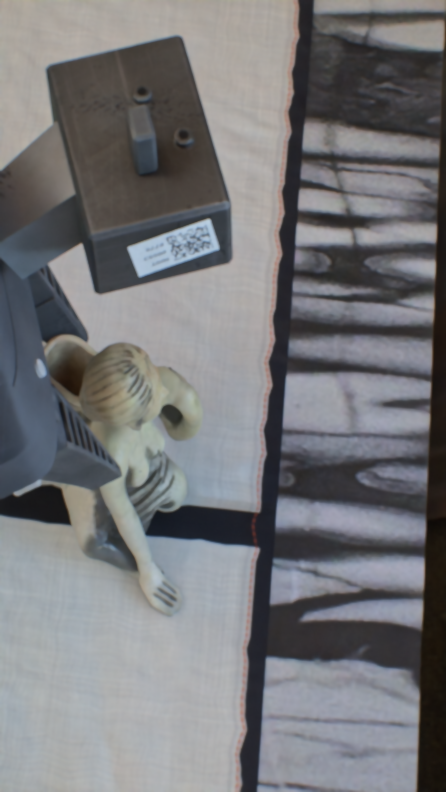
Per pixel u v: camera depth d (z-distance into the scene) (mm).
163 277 682
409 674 839
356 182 950
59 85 682
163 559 853
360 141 961
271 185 944
